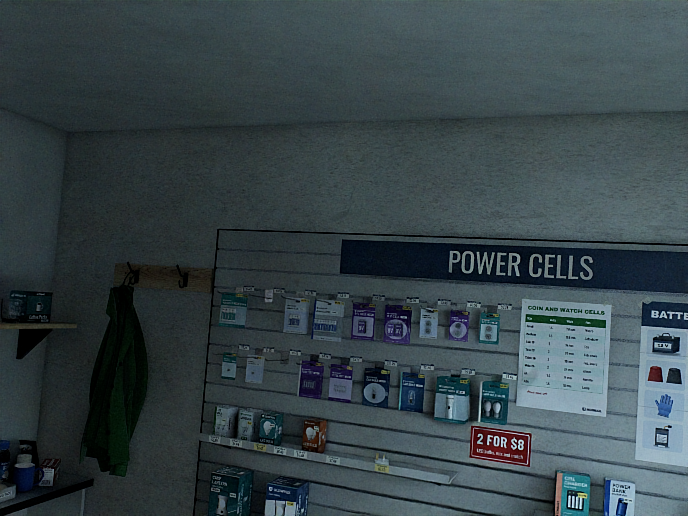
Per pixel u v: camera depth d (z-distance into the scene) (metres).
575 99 2.040
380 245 2.373
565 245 2.150
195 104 2.407
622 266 2.070
